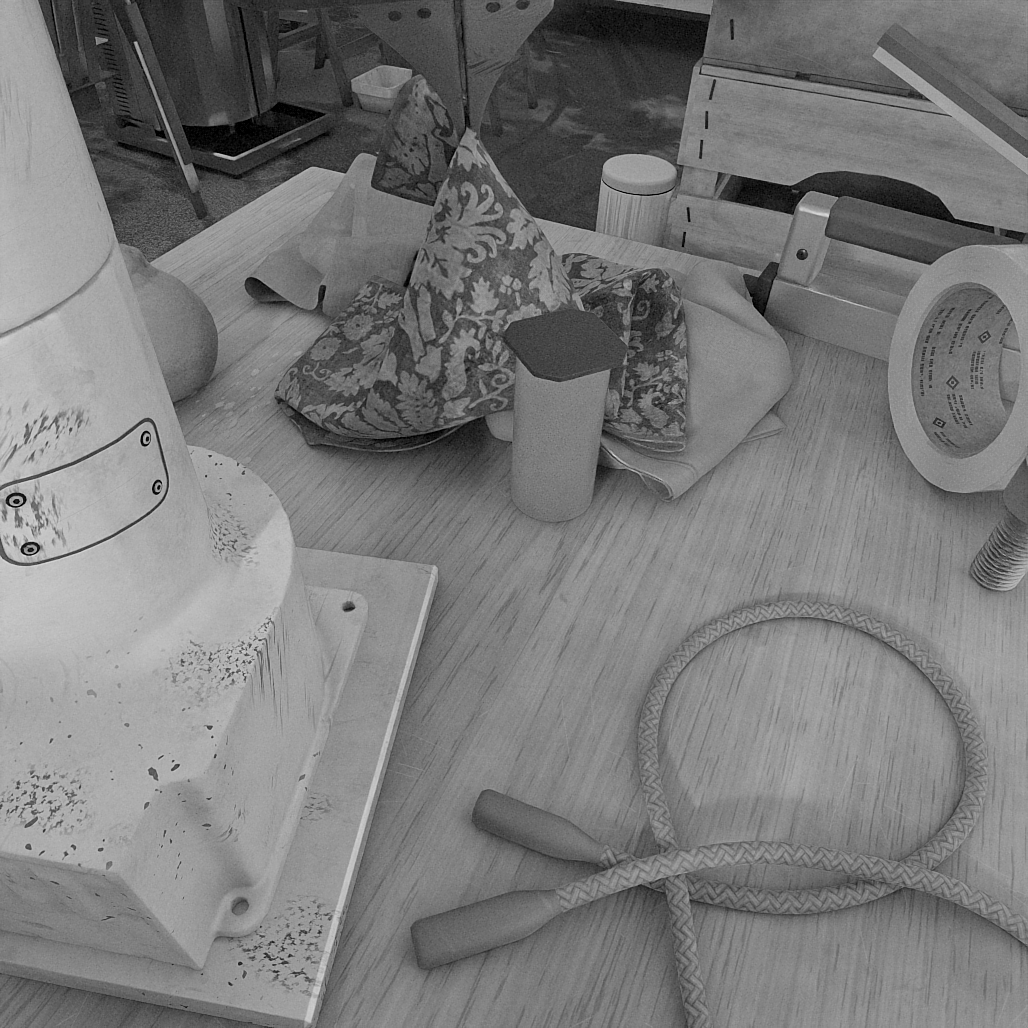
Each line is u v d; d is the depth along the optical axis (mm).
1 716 196
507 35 273
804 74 975
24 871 181
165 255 541
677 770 284
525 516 373
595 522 371
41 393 153
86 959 225
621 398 407
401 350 350
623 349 320
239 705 203
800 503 385
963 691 311
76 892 184
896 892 256
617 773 283
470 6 256
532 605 336
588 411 328
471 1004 230
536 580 345
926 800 279
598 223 2242
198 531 216
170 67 2567
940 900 254
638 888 255
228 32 2547
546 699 304
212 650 213
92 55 2054
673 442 394
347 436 392
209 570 224
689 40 4061
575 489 358
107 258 165
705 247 661
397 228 544
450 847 263
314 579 328
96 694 200
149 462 187
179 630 213
